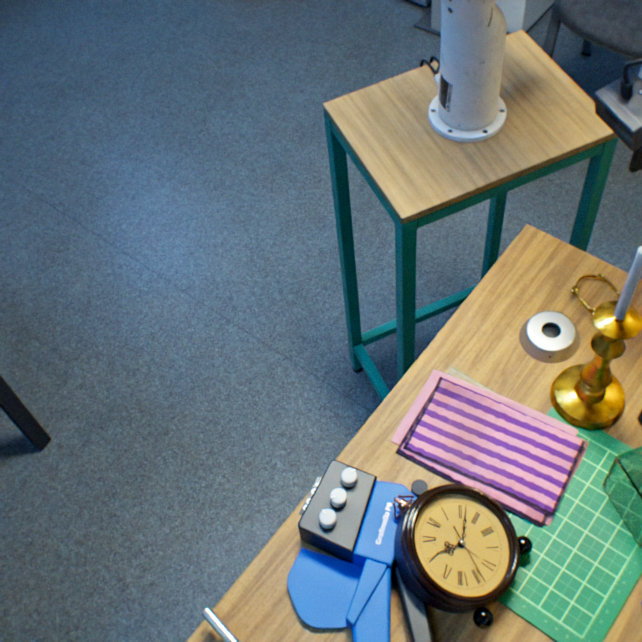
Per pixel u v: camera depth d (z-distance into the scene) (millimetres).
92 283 2323
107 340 2208
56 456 2025
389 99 1379
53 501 1958
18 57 2939
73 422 2075
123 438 2037
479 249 2271
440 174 1273
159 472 1977
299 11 2943
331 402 2044
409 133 1330
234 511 1905
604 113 837
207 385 2102
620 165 2400
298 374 2097
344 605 872
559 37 2742
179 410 2068
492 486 929
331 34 2853
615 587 862
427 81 1396
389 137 1328
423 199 1248
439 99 1304
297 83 2724
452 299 2024
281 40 2859
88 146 2642
